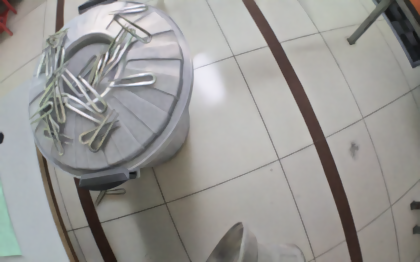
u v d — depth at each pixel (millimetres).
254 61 1057
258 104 1012
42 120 426
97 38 461
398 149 984
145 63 451
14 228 467
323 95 1032
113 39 448
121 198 909
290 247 669
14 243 451
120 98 427
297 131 991
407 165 965
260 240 887
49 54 438
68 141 414
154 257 857
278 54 1070
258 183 940
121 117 428
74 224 868
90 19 476
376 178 950
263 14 1121
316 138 986
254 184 939
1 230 455
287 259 579
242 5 1131
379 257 855
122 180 422
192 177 939
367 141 989
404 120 1021
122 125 425
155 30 477
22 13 1136
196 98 1011
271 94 1024
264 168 954
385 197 928
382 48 1117
